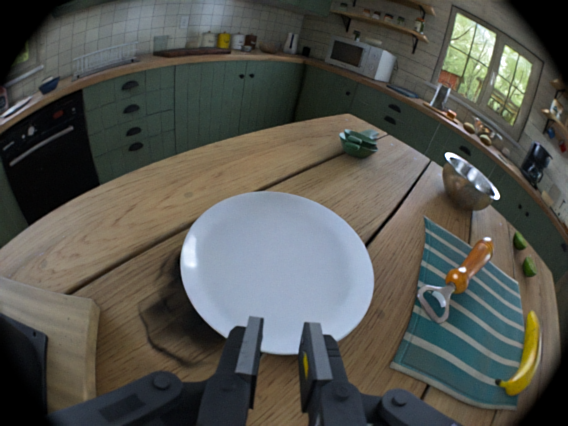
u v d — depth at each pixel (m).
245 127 1.807
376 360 0.155
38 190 0.737
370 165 0.392
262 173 0.305
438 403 0.122
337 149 0.408
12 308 0.077
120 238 0.189
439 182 0.422
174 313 0.154
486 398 0.112
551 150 0.889
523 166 1.104
